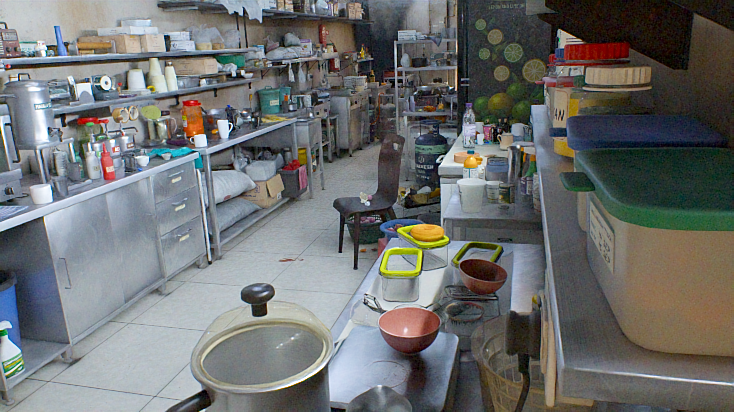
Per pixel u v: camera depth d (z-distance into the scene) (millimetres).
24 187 3029
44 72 3465
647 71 758
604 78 765
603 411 1022
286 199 5374
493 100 4019
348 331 1347
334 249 4317
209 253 4108
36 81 2851
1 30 2885
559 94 923
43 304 2822
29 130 2851
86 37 3678
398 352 1072
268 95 6128
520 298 1479
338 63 8488
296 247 4398
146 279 3462
